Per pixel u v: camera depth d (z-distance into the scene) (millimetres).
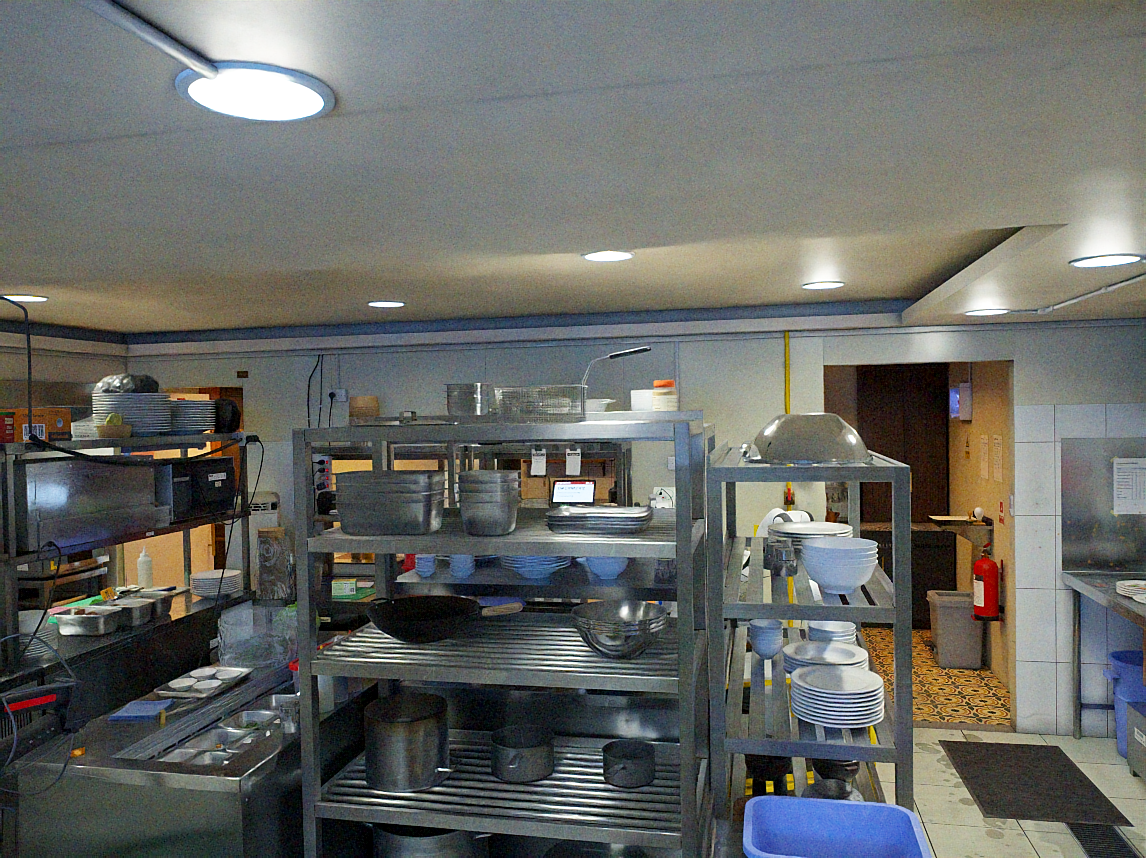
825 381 7604
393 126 1309
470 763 2825
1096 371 4615
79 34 977
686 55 1068
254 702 3136
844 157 1518
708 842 1999
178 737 2739
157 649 4055
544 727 2806
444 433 2411
